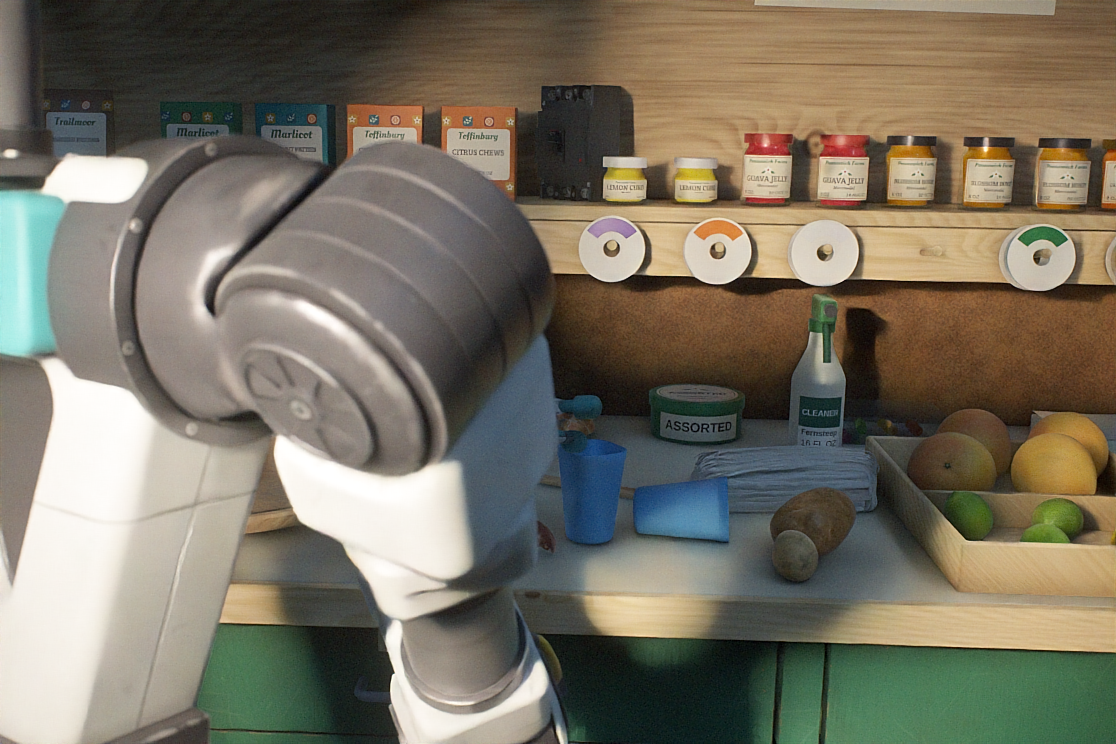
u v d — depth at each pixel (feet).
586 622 3.772
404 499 1.599
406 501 1.600
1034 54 5.706
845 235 5.087
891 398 6.066
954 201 5.853
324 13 5.810
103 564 1.756
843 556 4.143
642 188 5.317
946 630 3.726
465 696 2.241
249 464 1.887
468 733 2.291
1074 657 3.863
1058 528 3.929
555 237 5.286
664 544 4.234
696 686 3.938
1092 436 4.790
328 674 3.986
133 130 5.958
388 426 1.465
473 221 1.511
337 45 5.837
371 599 2.866
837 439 5.140
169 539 1.823
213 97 5.910
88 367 1.684
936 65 5.735
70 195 1.688
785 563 3.846
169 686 1.992
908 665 3.892
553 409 1.793
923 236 5.216
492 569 1.867
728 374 6.078
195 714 2.040
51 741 1.868
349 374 1.426
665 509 4.240
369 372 1.417
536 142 5.652
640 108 5.832
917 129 5.795
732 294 5.999
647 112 5.834
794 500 4.113
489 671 2.200
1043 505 4.237
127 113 5.943
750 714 3.948
